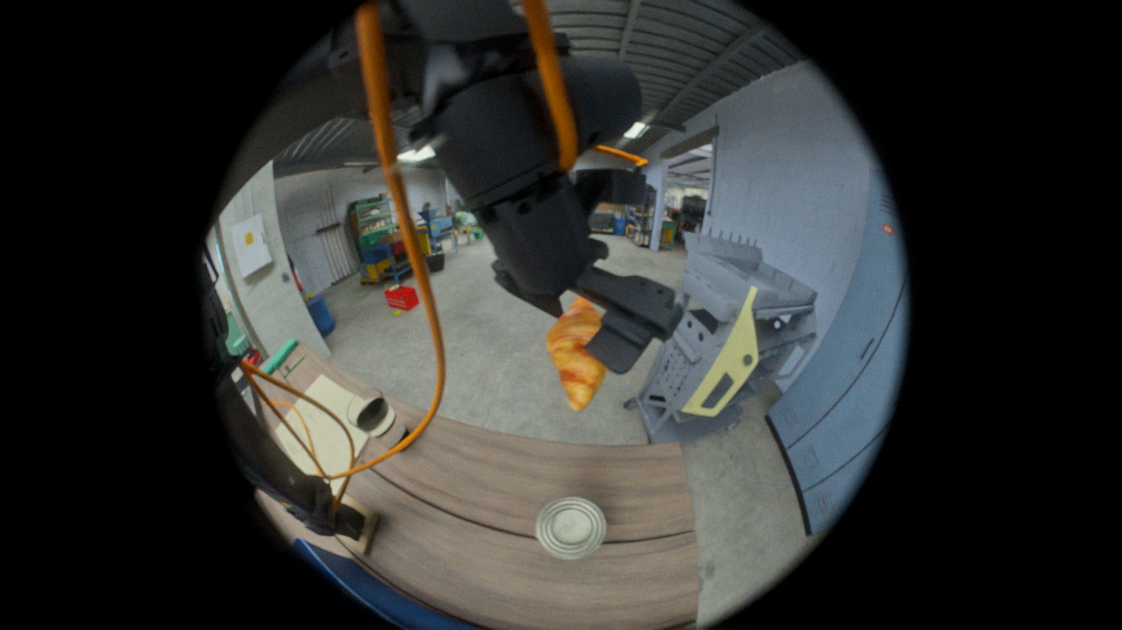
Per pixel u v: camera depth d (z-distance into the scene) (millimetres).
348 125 1280
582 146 77
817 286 715
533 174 69
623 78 59
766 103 637
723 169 1772
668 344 840
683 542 125
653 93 1724
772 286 557
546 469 265
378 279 2834
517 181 68
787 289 533
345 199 3056
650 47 810
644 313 89
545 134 63
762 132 900
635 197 127
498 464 267
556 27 715
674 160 5633
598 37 829
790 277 551
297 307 915
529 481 245
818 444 303
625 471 254
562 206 85
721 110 1359
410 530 132
